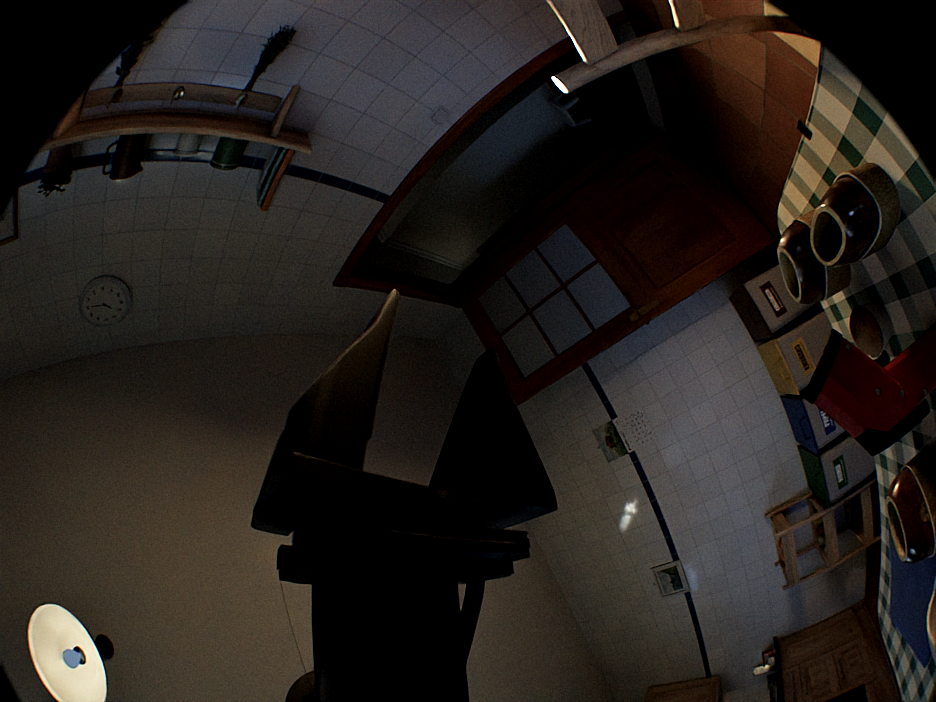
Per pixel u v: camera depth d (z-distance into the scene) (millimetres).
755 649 1354
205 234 709
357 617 77
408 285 1829
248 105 344
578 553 2243
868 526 655
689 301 1451
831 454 795
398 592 83
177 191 453
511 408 129
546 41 430
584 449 2079
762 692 1171
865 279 100
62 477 408
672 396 1651
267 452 1281
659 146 1052
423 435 2090
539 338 1899
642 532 1908
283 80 332
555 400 2141
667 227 1238
